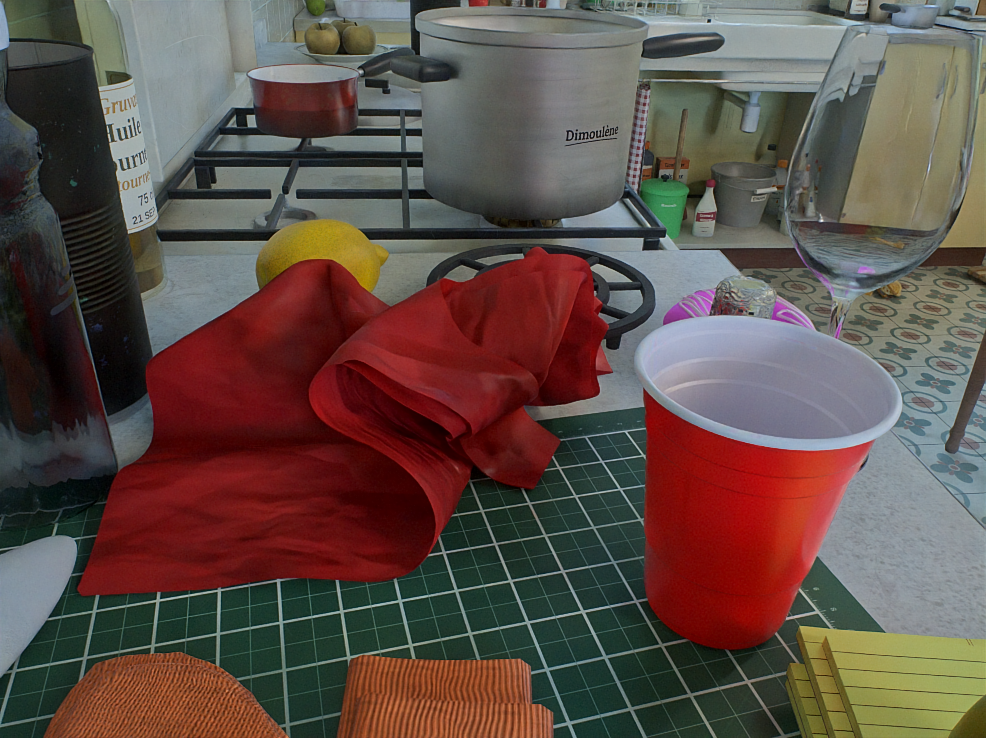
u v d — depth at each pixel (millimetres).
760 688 318
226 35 1118
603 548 386
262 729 277
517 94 718
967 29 2712
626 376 539
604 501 417
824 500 287
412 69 722
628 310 631
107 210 432
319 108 1013
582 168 763
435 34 729
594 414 491
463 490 421
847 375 321
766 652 334
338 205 927
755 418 354
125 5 621
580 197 778
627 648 333
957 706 272
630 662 327
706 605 320
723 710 309
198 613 342
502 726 281
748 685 319
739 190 3052
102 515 395
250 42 1145
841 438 263
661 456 303
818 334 330
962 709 271
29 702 302
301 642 331
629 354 567
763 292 457
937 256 3144
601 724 301
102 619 338
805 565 311
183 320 591
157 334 570
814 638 299
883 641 294
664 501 311
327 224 572
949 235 3036
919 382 2344
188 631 334
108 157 433
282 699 306
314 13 2473
